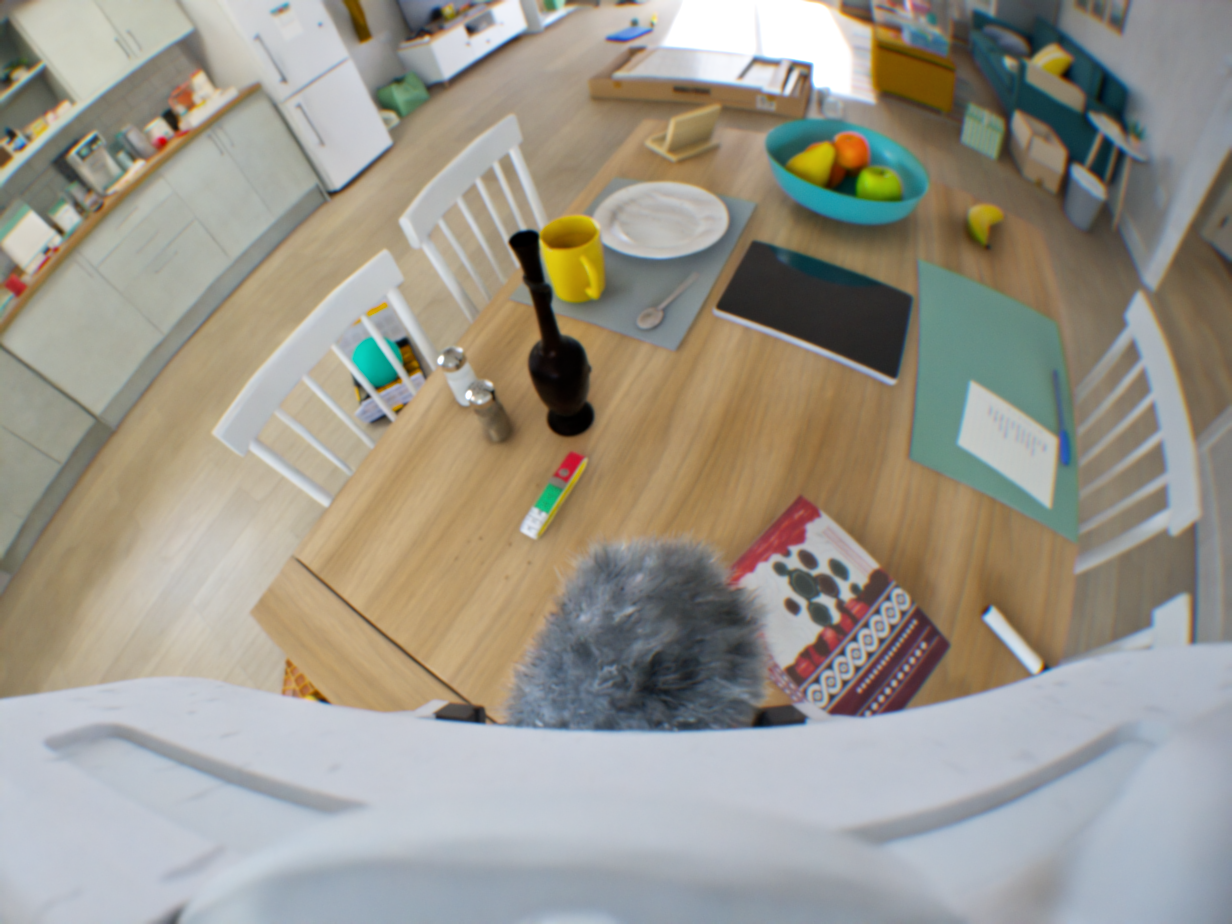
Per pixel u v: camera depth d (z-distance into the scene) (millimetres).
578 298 619
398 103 3212
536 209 1017
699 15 2863
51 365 2082
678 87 2054
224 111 2133
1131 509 442
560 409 499
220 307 2714
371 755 61
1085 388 339
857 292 463
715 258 580
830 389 438
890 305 436
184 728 65
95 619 1822
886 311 436
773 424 450
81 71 1676
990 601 269
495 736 69
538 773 53
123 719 64
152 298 2360
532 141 2384
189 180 2210
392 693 472
